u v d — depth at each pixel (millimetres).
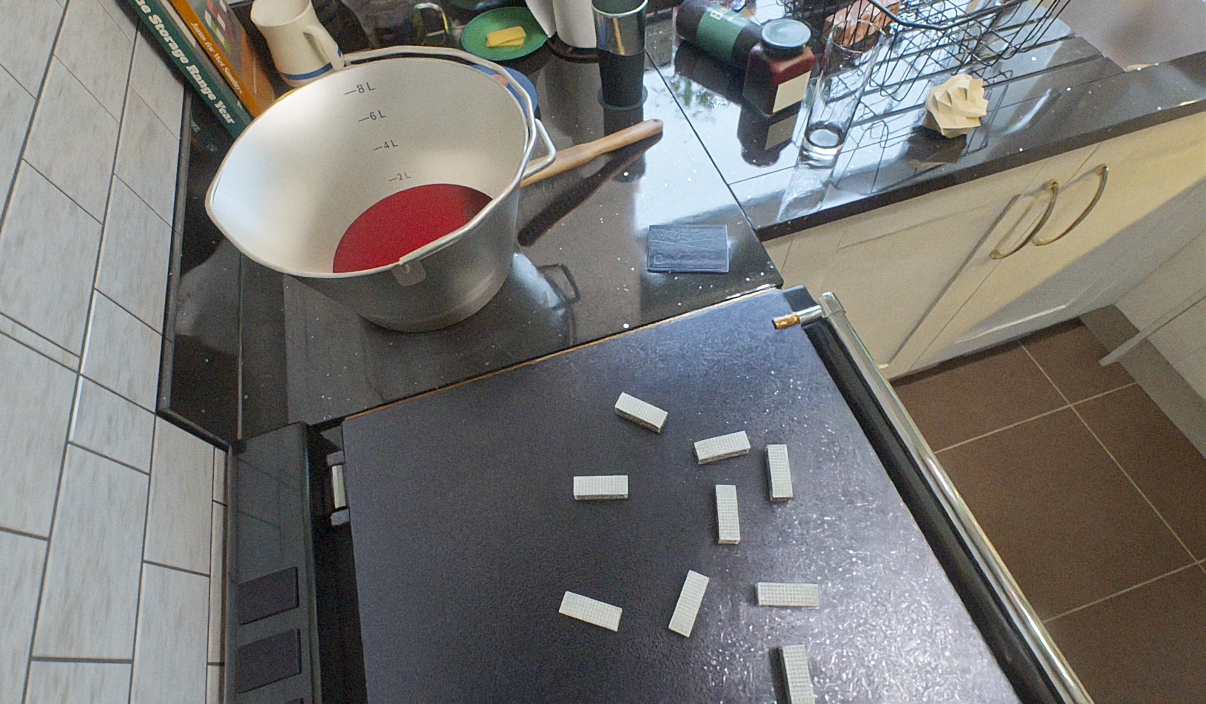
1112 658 1235
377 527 512
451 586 484
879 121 775
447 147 688
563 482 522
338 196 678
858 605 456
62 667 355
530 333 643
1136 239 1183
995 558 460
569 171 730
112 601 404
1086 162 849
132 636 412
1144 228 1147
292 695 442
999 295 1209
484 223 513
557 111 827
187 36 692
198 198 669
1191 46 990
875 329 1155
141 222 567
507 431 550
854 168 736
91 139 533
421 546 502
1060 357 1591
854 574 468
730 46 812
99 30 597
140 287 536
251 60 823
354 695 479
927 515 521
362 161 681
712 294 653
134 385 490
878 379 544
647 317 644
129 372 489
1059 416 1509
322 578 499
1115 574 1315
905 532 481
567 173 732
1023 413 1519
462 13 931
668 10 934
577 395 564
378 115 658
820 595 462
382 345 648
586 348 590
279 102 599
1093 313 1600
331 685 460
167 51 682
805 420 536
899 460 548
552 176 719
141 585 435
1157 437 1464
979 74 809
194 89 744
